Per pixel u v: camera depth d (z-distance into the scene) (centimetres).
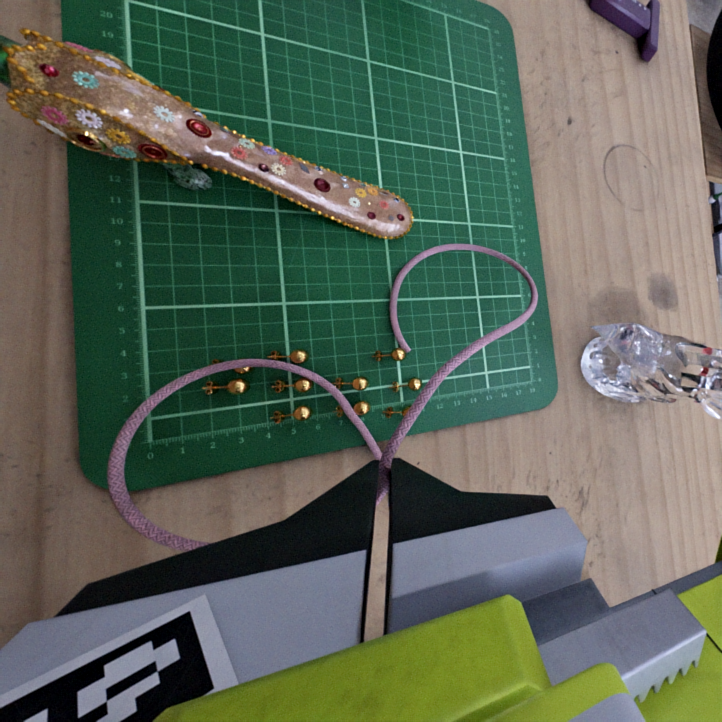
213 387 14.3
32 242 13.0
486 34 22.4
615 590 22.5
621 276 25.7
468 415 19.2
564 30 25.9
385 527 17.0
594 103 26.4
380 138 18.7
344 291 17.1
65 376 12.9
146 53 14.8
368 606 16.4
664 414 26.0
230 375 14.8
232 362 14.0
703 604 6.7
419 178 19.4
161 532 11.2
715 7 188.1
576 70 26.0
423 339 18.5
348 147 17.9
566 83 25.4
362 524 6.6
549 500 8.1
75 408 13.0
